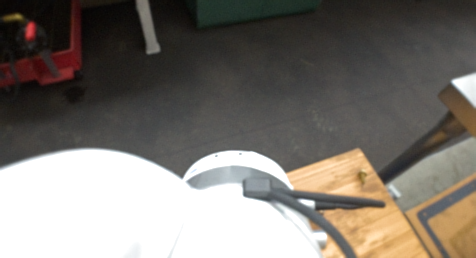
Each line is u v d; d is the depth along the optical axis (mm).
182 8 1821
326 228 83
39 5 1439
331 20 1870
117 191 51
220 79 1460
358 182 494
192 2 1629
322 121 1346
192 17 1751
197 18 1622
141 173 64
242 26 1747
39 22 1355
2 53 1203
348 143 1281
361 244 429
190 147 1208
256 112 1348
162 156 1172
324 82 1505
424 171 913
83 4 1717
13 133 1178
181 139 1228
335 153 1243
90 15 1719
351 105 1422
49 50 1188
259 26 1761
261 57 1586
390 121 1379
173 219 58
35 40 1023
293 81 1491
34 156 1123
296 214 105
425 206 834
